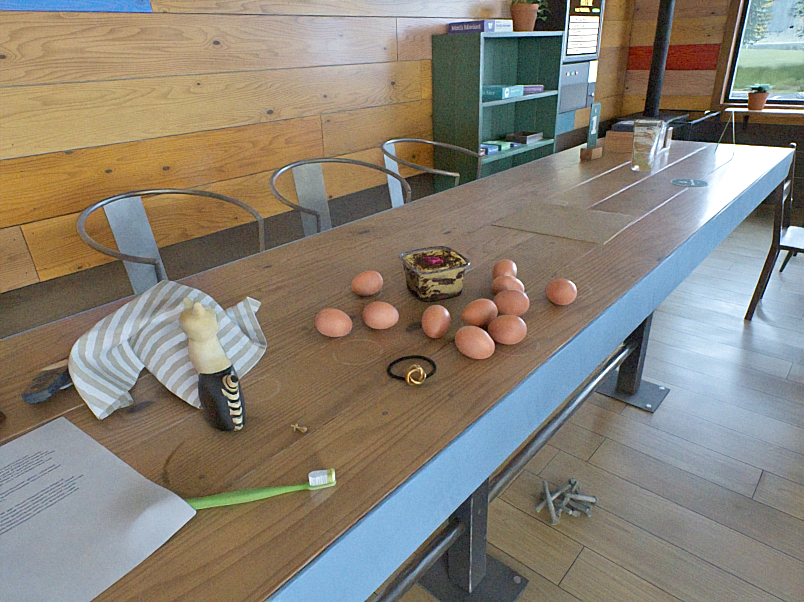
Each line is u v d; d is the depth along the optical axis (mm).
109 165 2036
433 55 3194
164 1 2030
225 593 426
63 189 1942
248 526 486
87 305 2107
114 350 695
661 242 1119
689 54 4968
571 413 1865
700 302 3198
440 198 1511
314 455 568
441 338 786
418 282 885
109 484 540
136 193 1398
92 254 2072
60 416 648
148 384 704
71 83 1876
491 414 627
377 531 507
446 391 665
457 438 585
